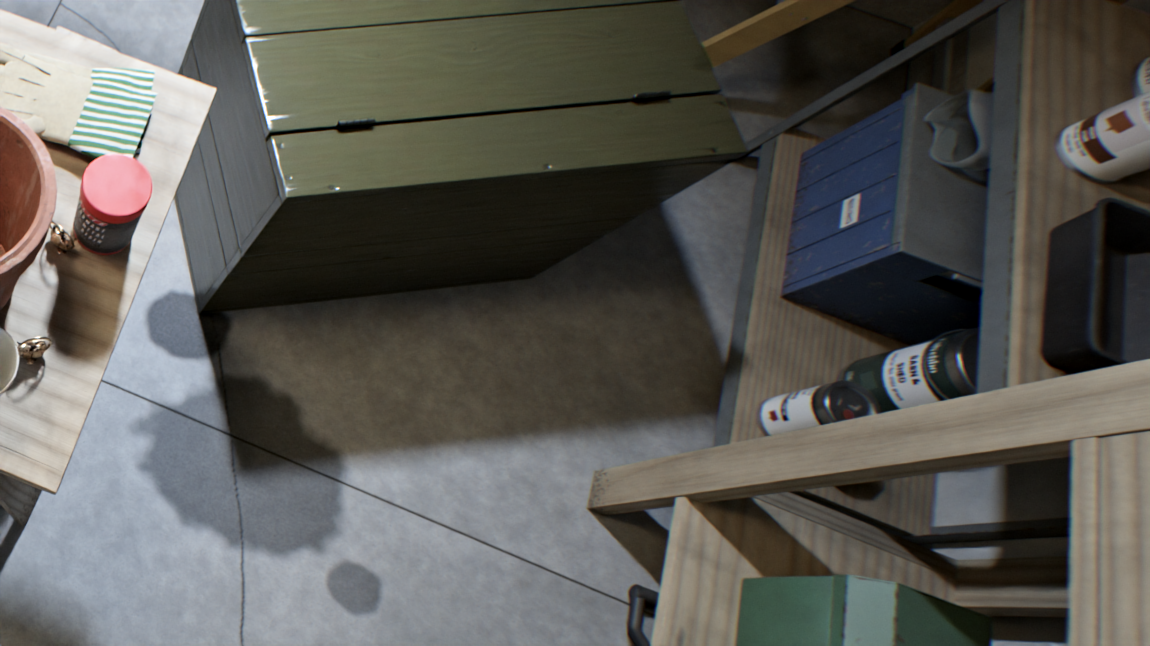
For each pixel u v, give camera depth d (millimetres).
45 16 1838
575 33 1248
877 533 1312
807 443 1140
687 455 1344
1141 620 739
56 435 785
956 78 1742
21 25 930
